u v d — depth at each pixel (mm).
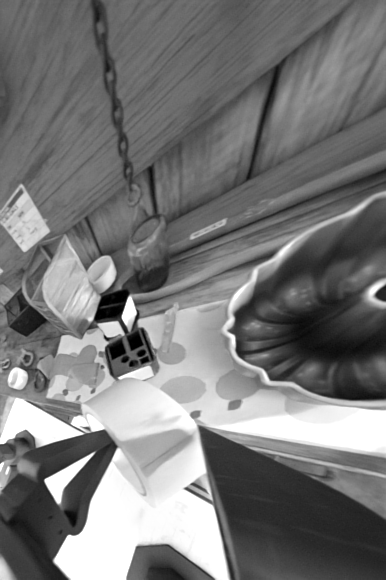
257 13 202
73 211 444
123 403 102
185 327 350
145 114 284
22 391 717
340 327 186
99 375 468
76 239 542
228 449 52
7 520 57
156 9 212
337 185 249
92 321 532
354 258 211
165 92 262
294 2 194
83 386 498
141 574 373
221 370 296
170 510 371
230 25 211
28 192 427
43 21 234
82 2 218
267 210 291
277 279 245
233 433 270
